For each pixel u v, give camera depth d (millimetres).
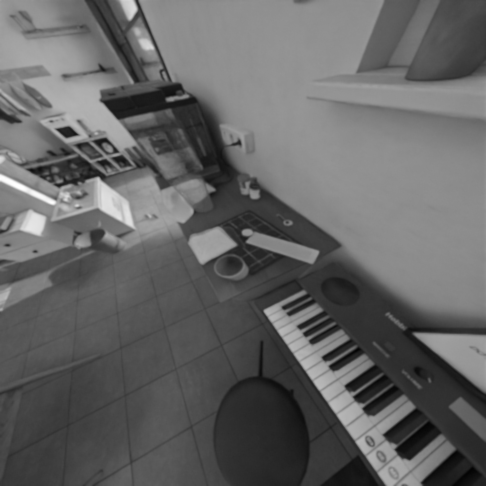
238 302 1120
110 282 1332
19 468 737
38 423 827
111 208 1535
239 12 304
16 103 1717
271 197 628
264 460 414
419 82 154
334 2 197
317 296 401
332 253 553
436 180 219
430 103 147
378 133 240
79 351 1023
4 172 1237
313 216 512
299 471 400
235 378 863
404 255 328
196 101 527
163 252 1483
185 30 474
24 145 2137
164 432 763
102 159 2629
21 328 1158
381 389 294
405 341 327
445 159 200
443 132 188
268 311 409
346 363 322
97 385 903
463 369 278
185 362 930
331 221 454
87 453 745
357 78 199
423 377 283
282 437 436
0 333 1150
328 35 220
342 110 261
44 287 1367
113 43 1542
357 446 272
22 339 1107
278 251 458
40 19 1501
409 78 162
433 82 149
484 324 281
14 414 665
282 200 619
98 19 1409
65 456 746
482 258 229
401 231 303
